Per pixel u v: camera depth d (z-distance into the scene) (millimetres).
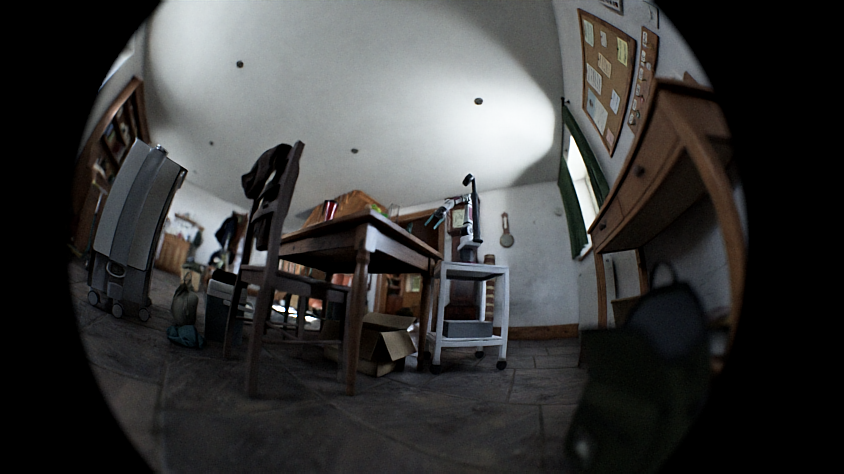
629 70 285
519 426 394
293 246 1192
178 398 182
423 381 891
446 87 1489
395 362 1060
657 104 128
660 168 195
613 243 598
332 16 825
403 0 739
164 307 679
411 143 2277
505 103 1522
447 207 1400
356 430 399
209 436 150
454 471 246
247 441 206
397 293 7986
